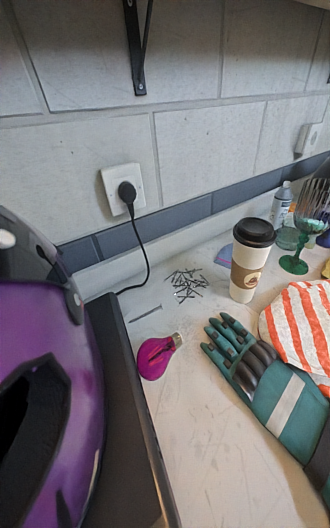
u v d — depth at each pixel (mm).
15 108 261
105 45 281
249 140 533
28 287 116
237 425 248
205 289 439
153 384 294
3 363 90
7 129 266
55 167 316
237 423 250
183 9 313
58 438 117
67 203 351
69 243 390
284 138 615
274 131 573
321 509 193
